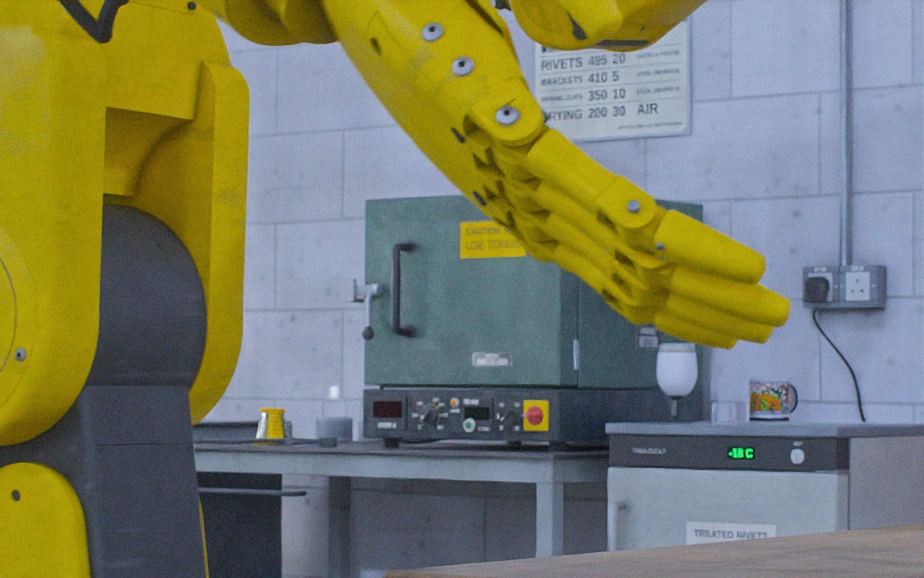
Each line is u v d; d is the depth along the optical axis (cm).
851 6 531.2
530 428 505.5
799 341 536.9
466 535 591.4
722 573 97.5
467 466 509.5
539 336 505.6
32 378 144.6
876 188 526.3
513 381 509.3
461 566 100.8
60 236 144.6
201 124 157.8
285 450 539.0
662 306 71.7
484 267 514.7
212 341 157.6
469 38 70.4
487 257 514.3
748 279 66.9
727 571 98.6
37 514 148.3
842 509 463.2
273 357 631.0
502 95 69.5
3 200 146.0
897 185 523.3
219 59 159.6
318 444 538.8
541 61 580.8
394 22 71.3
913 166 521.1
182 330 154.9
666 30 165.1
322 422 593.1
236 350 160.0
